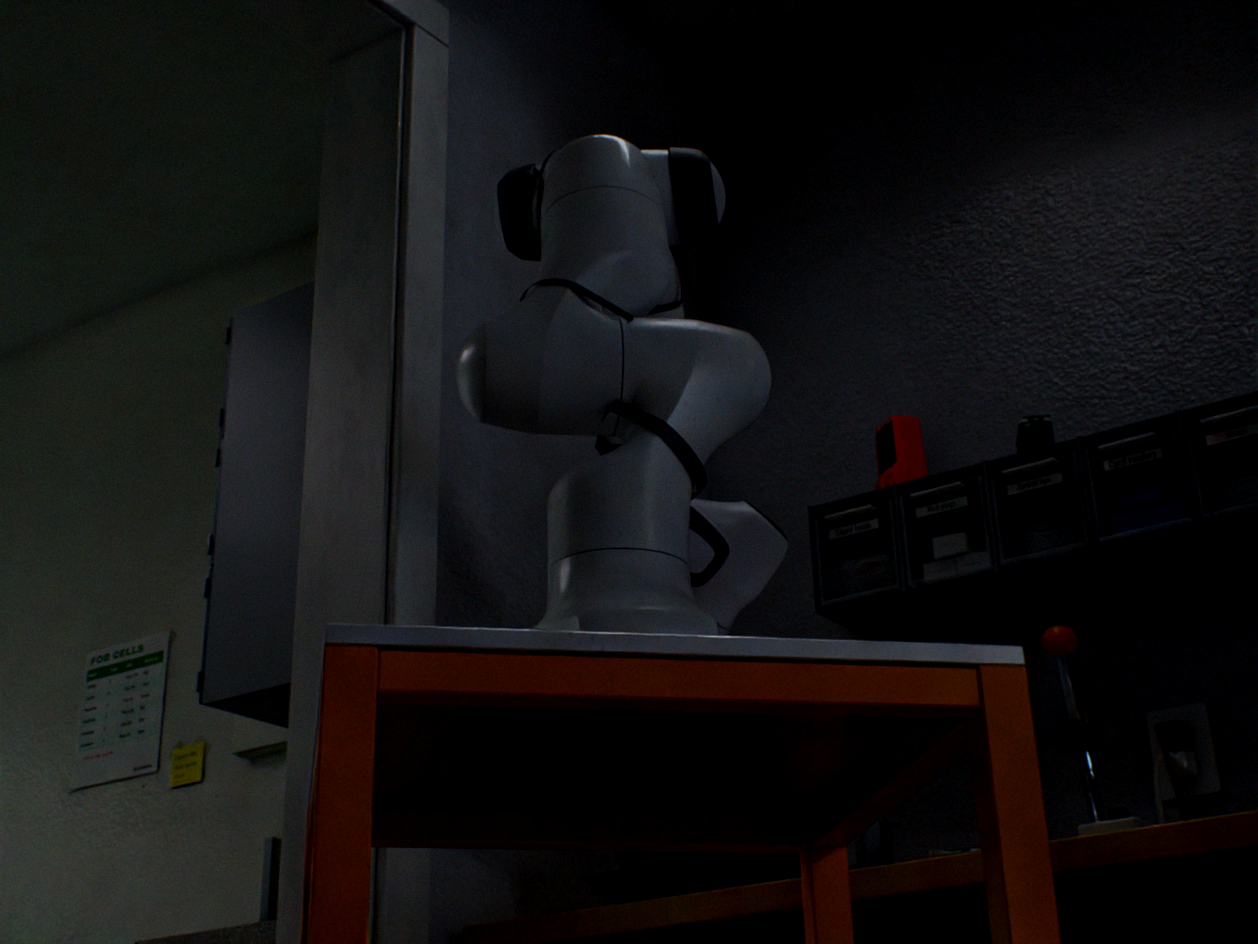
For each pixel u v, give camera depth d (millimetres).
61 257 3601
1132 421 2407
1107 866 1634
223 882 3032
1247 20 2530
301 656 2125
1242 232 2417
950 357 2603
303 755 2066
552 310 1544
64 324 3851
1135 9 2642
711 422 1530
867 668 1238
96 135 3223
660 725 1372
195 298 3661
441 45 2487
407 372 2220
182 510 3443
